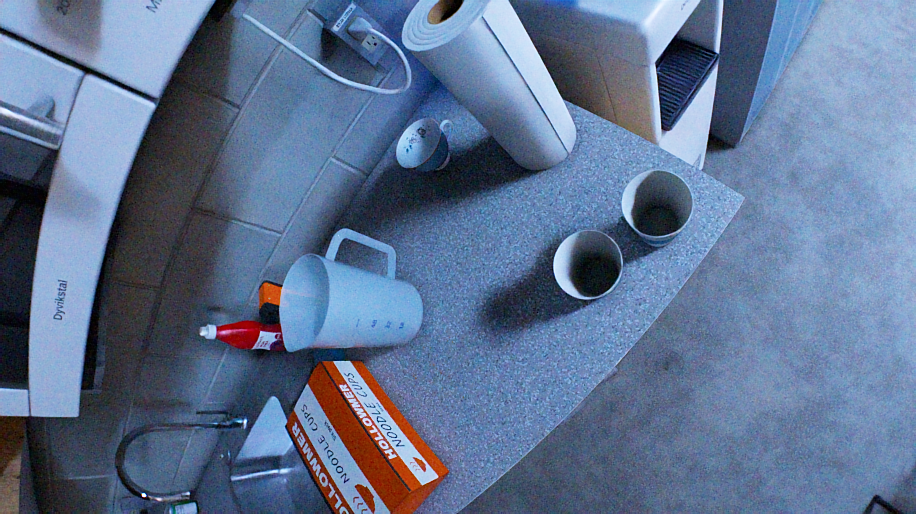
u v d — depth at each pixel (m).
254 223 0.621
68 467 0.539
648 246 0.412
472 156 0.595
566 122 0.456
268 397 0.773
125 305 0.504
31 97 0.105
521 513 1.219
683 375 1.061
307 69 0.515
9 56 0.087
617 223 0.440
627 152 0.452
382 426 0.491
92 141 0.143
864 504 0.613
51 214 0.142
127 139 0.159
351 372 0.571
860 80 0.854
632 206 0.385
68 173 0.140
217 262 0.608
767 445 0.848
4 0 0.072
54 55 0.108
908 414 0.610
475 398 0.488
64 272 0.164
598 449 1.146
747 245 1.034
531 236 0.503
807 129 0.964
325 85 0.554
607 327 0.417
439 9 0.313
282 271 0.735
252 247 0.648
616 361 0.401
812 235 0.911
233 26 0.396
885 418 0.652
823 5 0.950
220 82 0.433
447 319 0.545
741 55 0.726
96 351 0.255
